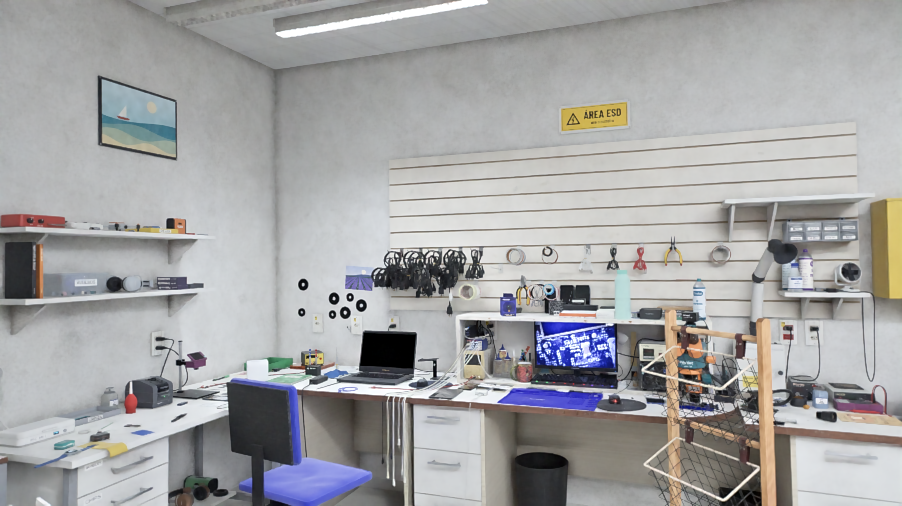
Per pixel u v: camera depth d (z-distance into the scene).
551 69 3.468
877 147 2.912
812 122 3.007
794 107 3.035
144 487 2.416
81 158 2.800
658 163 3.238
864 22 2.940
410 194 3.749
